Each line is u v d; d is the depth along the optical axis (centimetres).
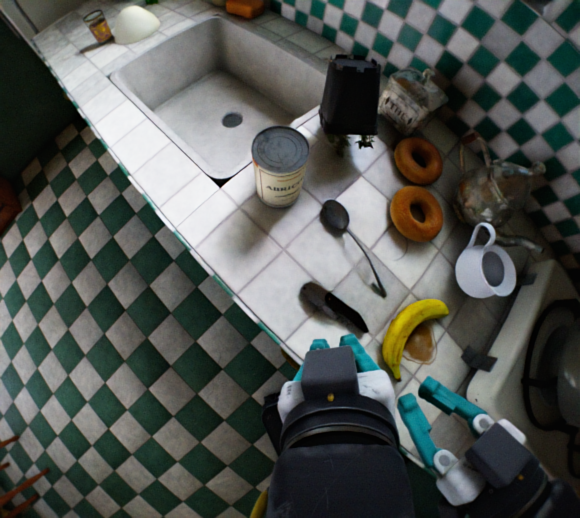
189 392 105.9
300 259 36.0
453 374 34.0
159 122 39.2
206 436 101.8
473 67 31.1
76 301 109.2
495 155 40.4
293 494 7.0
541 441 25.2
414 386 33.2
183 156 38.2
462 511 13.4
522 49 22.6
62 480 83.8
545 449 24.9
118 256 116.6
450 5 25.3
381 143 41.8
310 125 41.4
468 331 35.7
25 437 86.2
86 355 103.8
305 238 36.8
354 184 39.4
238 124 59.5
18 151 110.6
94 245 116.5
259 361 112.2
